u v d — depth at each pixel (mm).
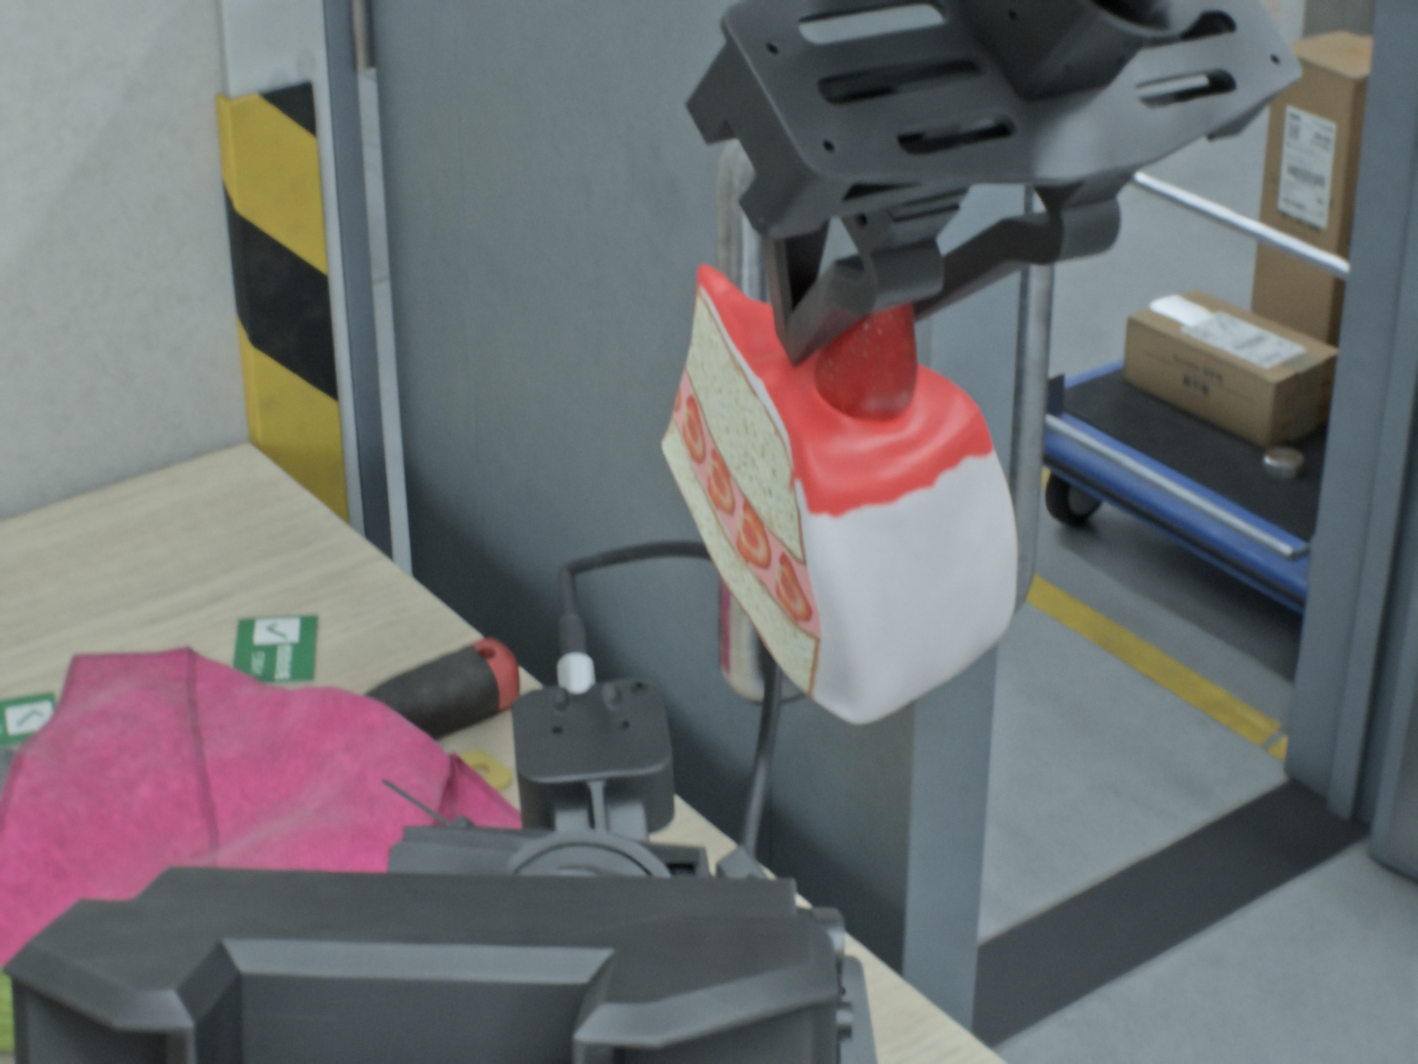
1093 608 2720
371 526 1440
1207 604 2724
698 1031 255
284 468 1379
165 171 1275
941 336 883
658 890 324
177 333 1321
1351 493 2243
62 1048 274
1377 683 2287
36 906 978
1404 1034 2085
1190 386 2766
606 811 715
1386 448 2174
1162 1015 2119
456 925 303
